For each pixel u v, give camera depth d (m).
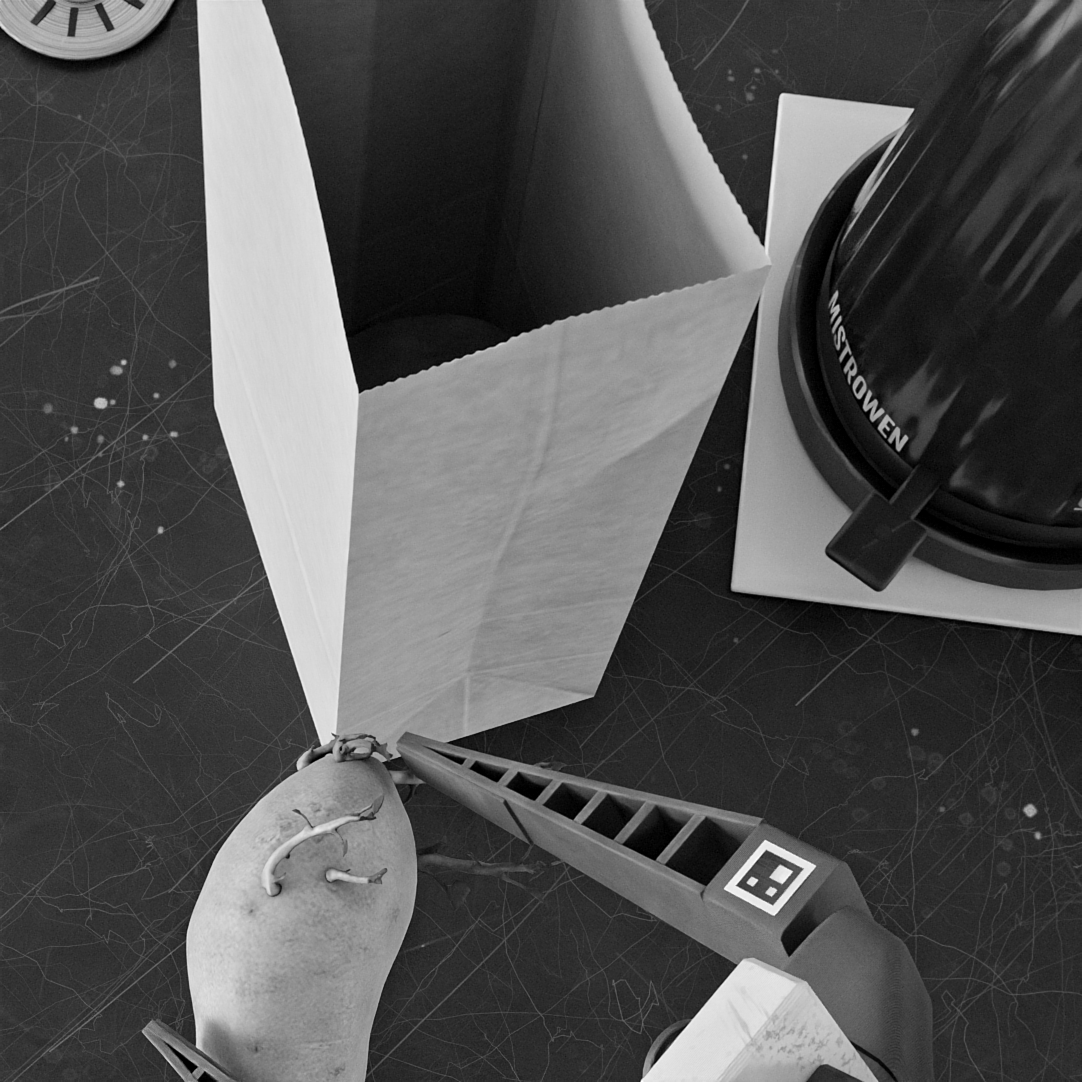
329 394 0.566
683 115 0.528
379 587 0.642
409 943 0.810
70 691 0.828
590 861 0.513
